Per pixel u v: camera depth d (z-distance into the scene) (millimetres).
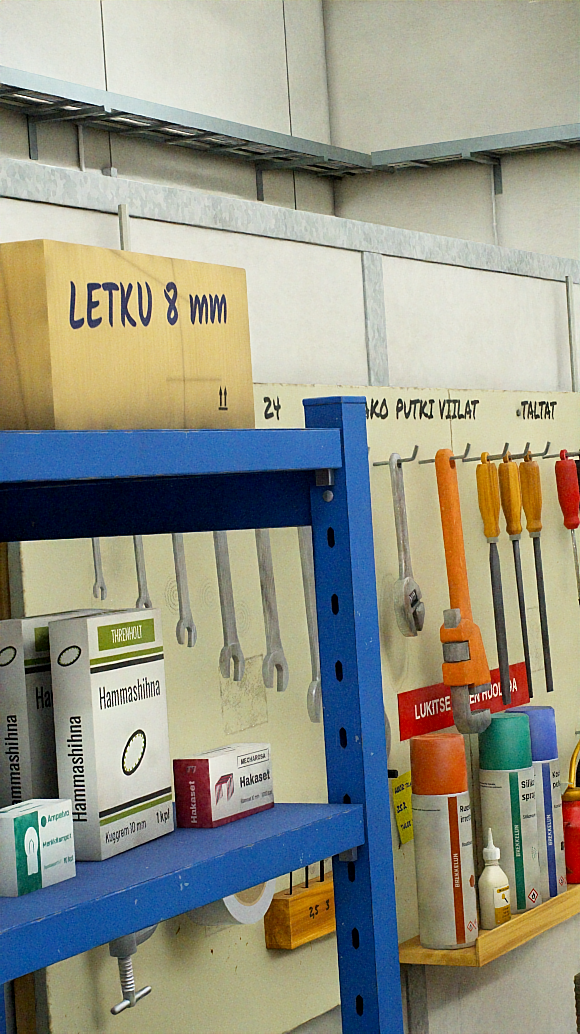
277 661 2220
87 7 6400
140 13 6658
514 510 2792
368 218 7693
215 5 7067
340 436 1649
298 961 2314
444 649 2598
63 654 1467
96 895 1335
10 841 1349
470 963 2449
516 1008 2943
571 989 3120
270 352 2427
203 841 1518
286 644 2325
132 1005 1957
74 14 6337
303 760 2346
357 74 7692
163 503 1737
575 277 3266
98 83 6431
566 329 3234
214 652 2192
